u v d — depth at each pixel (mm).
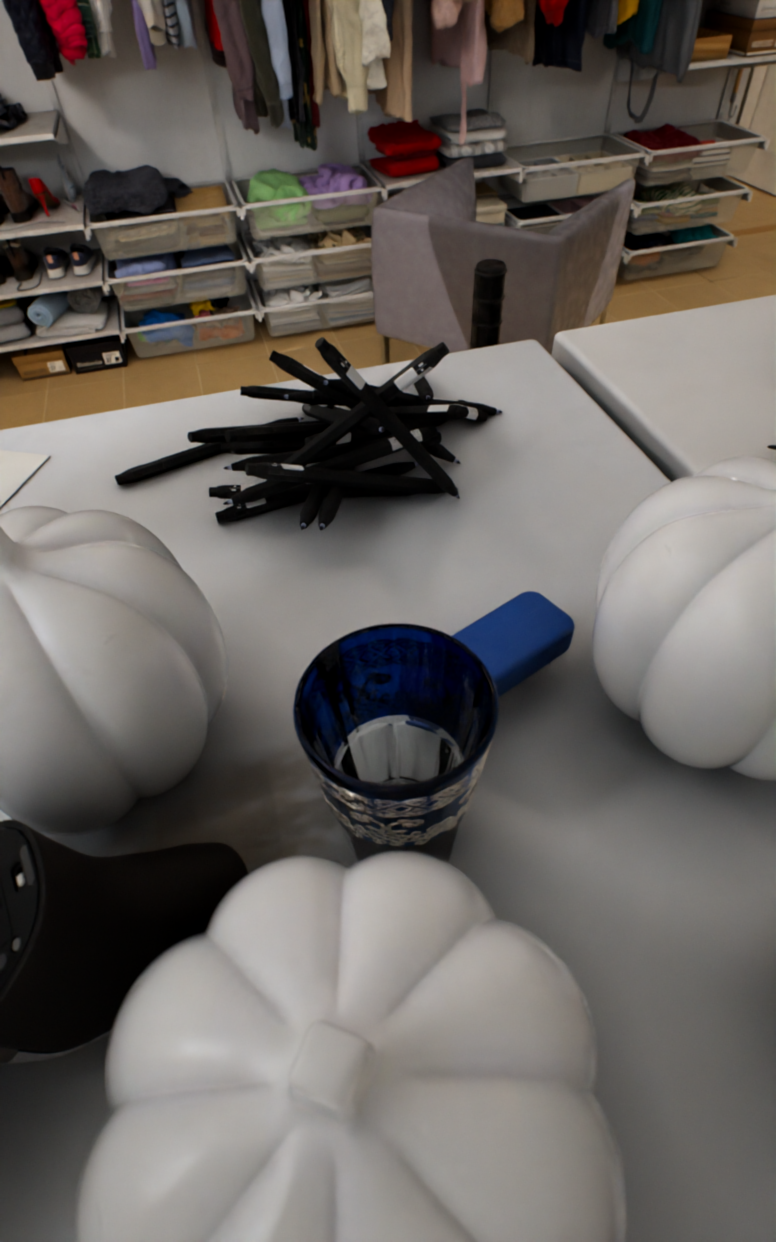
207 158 2962
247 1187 124
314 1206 120
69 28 2175
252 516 435
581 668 343
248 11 2223
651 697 262
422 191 2412
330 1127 124
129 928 220
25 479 469
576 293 2299
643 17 2680
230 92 2821
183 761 264
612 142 3254
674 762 306
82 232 3033
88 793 239
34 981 191
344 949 151
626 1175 211
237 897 167
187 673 253
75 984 206
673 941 255
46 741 220
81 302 2955
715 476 261
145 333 3038
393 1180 122
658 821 287
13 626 220
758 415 491
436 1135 126
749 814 288
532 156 3266
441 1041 136
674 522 253
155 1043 142
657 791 297
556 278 2115
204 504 445
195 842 288
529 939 164
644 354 557
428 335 2487
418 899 159
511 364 554
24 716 214
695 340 570
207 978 149
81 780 233
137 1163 128
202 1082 136
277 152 3015
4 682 212
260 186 2820
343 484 406
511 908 266
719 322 590
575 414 500
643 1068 229
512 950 155
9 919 192
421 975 147
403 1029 137
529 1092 135
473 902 169
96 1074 234
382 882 163
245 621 373
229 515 426
